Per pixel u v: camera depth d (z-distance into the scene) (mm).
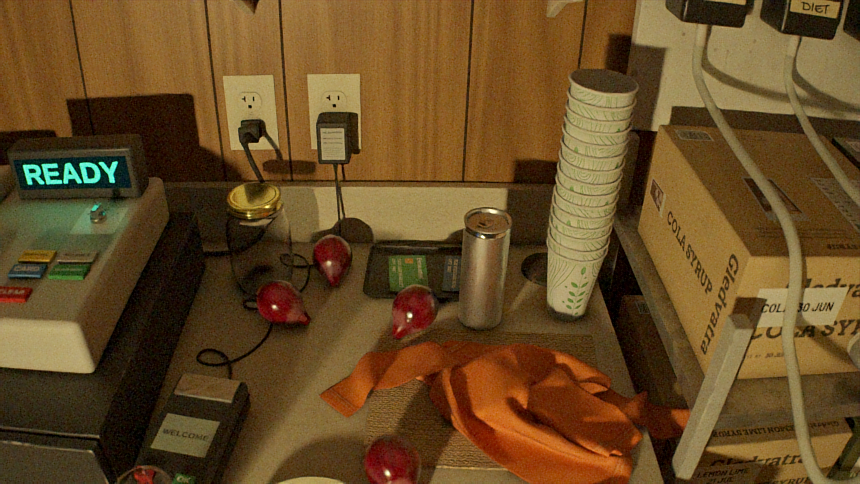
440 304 952
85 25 870
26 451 590
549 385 796
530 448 739
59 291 667
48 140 799
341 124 933
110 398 641
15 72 899
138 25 877
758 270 626
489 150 1009
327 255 957
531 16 896
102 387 652
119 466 643
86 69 907
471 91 956
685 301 776
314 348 870
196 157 998
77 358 647
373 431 757
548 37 913
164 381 807
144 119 958
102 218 773
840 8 775
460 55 926
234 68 923
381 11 887
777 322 664
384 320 920
